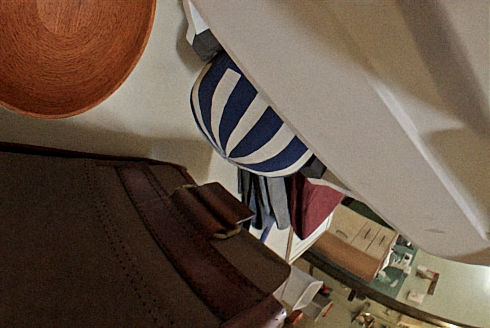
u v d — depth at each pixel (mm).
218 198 137
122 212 76
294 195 223
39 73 52
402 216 65
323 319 2493
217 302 59
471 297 1388
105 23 94
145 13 99
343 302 2792
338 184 95
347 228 1852
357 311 2498
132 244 62
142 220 81
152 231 79
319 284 1483
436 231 63
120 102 121
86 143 94
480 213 51
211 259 85
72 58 76
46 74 57
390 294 1497
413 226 67
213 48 87
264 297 74
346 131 50
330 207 282
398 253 1968
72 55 76
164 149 160
